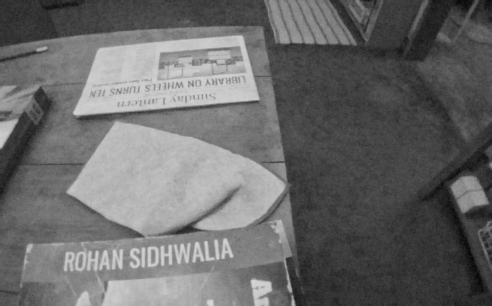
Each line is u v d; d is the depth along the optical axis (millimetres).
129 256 196
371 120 1398
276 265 193
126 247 199
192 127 386
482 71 1746
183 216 283
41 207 307
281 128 1355
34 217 299
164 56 478
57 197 317
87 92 421
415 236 1018
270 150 363
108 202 309
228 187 304
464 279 899
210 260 195
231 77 443
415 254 974
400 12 1571
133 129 378
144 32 543
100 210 301
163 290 182
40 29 837
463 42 1991
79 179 328
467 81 1653
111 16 2087
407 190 1147
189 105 403
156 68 458
